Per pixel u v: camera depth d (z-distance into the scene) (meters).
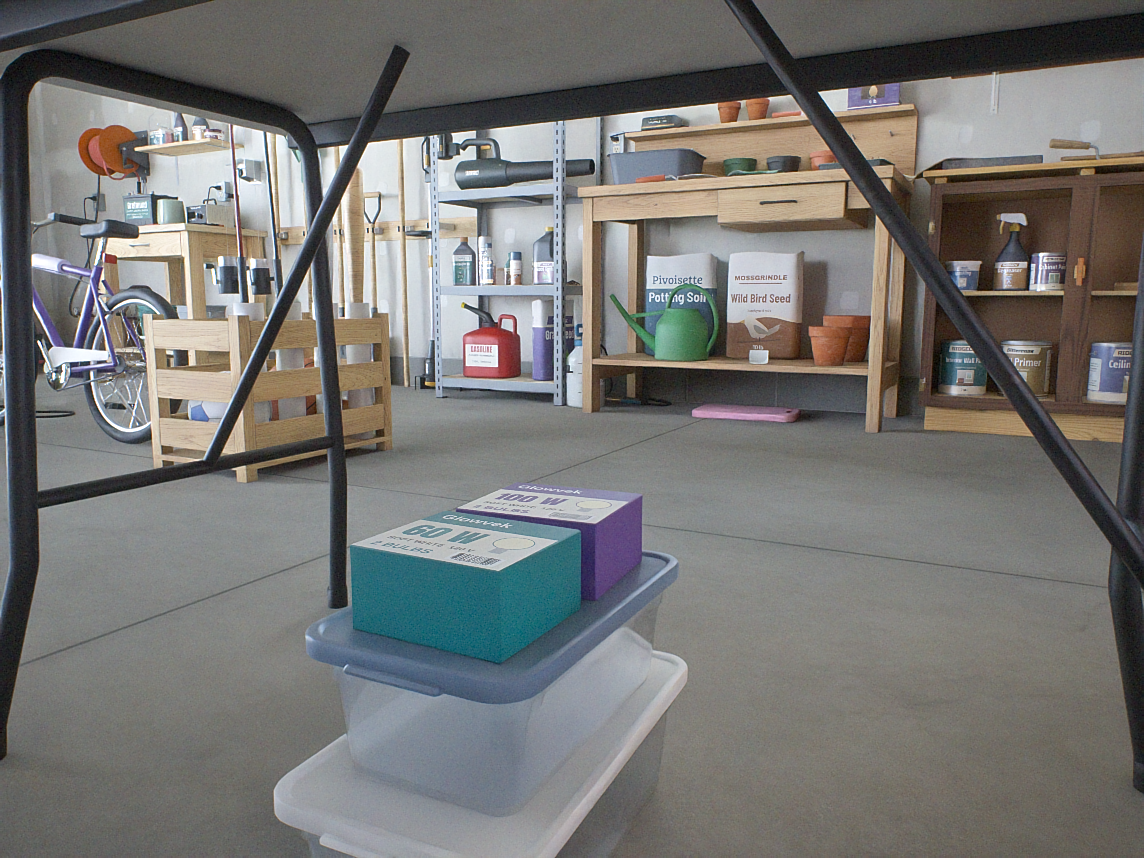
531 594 0.570
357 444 2.476
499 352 3.880
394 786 0.592
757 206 3.029
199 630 1.177
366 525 1.729
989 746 0.872
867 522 1.755
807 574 1.421
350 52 0.826
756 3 0.689
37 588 1.348
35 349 2.970
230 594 1.322
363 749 0.627
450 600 0.554
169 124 5.226
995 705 0.960
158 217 4.795
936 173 2.828
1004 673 1.043
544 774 0.580
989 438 2.834
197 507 1.877
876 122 3.299
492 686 0.510
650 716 0.687
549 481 2.152
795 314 3.354
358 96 1.003
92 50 0.820
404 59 0.797
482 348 3.905
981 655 1.096
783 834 0.728
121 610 1.253
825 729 0.906
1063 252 2.803
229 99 0.983
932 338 2.939
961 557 1.516
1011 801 0.776
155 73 0.903
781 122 3.366
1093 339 2.968
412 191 4.418
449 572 0.551
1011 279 2.937
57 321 6.030
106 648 1.116
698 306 3.530
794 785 0.801
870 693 0.990
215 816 0.752
